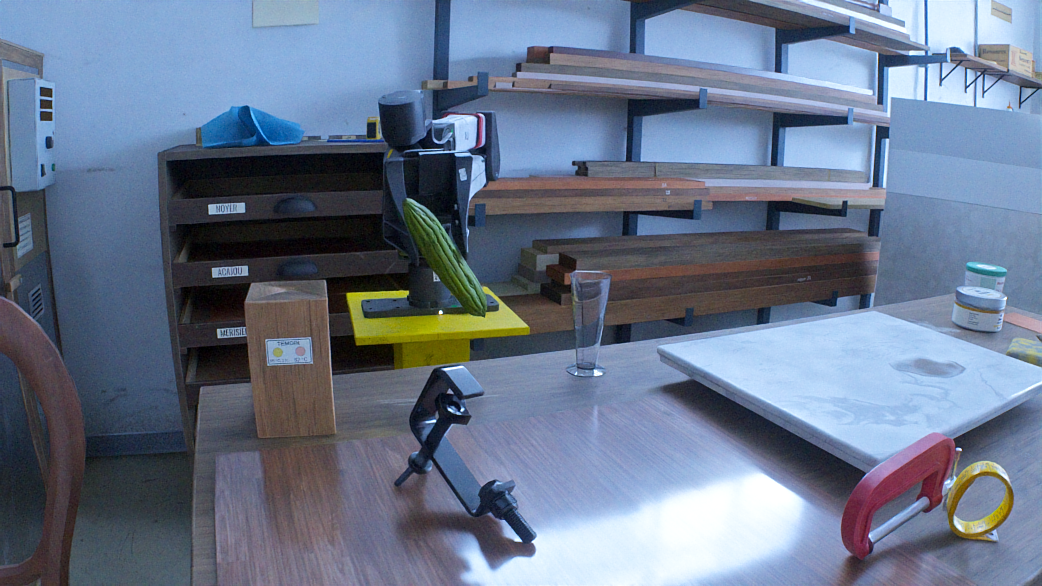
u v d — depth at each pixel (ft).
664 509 1.750
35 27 5.213
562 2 7.394
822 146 9.429
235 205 4.758
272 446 2.031
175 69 5.939
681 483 1.888
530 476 1.926
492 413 2.375
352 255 5.202
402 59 6.848
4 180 4.370
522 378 2.714
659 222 8.529
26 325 1.823
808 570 1.438
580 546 1.583
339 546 1.531
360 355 6.155
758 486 1.855
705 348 2.690
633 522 1.689
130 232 6.092
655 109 7.420
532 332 6.548
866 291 8.457
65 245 5.816
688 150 8.479
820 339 2.814
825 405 2.106
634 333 8.738
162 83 5.916
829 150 9.506
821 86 8.324
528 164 7.665
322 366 2.088
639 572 1.475
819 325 3.025
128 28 5.634
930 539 1.508
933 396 2.139
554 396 2.541
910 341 2.776
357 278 7.071
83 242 5.895
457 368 1.751
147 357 6.403
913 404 2.080
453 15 6.950
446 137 3.007
